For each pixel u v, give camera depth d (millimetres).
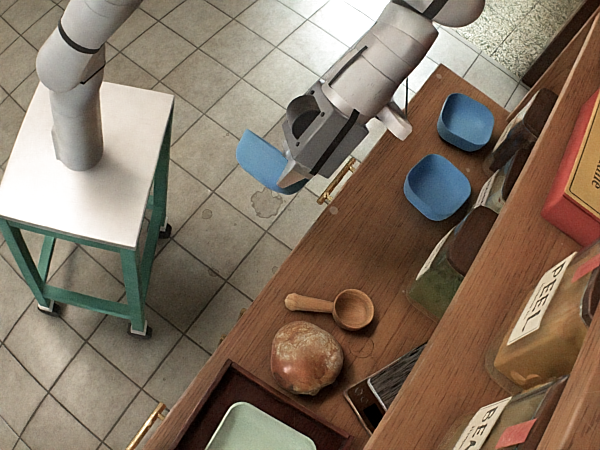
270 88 2036
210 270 1687
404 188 993
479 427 434
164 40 1997
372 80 685
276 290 874
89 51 714
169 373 1518
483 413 451
